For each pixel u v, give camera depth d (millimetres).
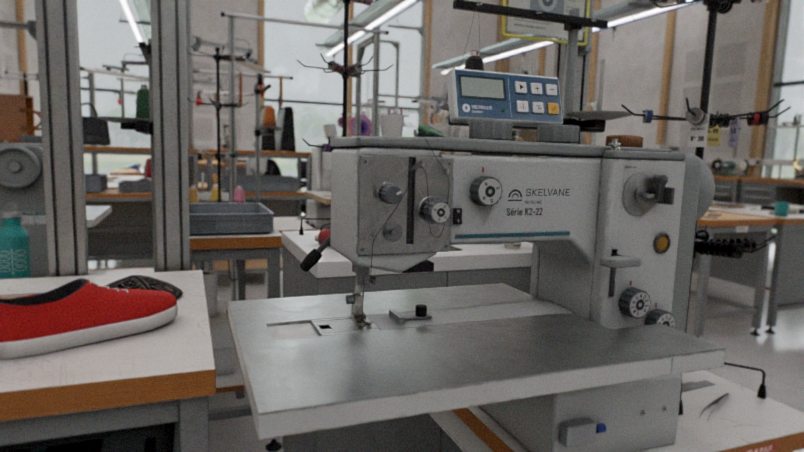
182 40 1382
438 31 13820
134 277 1131
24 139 1718
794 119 7211
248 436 2103
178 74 1399
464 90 771
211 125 12184
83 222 1333
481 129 715
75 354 828
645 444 786
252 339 652
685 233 812
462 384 541
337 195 712
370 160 634
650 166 761
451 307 814
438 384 539
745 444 815
